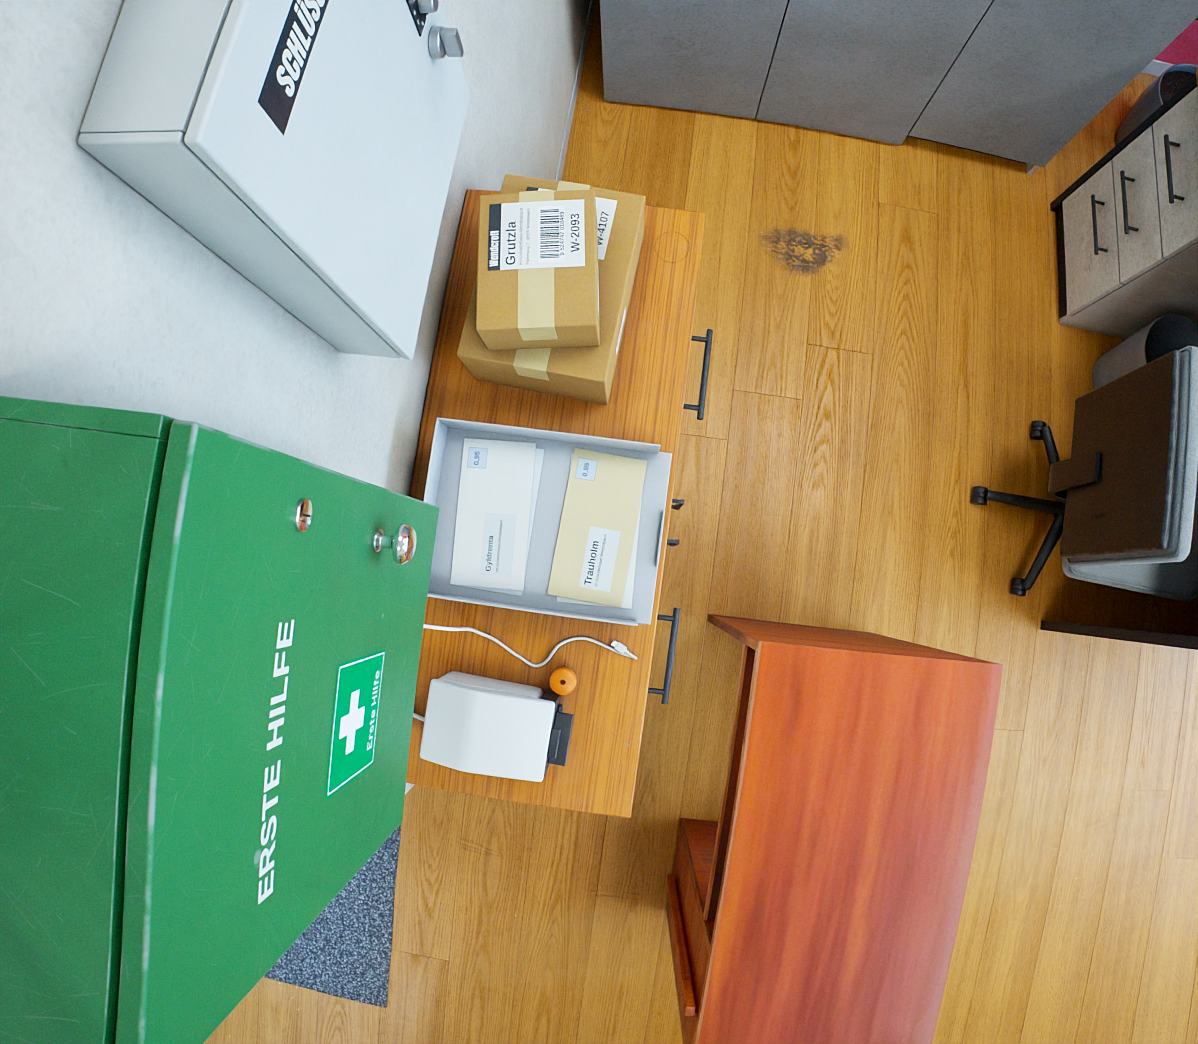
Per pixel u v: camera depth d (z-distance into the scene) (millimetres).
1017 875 1886
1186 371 1137
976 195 2091
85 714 284
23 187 309
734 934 1167
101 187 364
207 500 316
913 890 1171
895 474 2005
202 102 335
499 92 1241
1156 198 1546
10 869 277
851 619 1966
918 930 1163
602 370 973
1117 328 1979
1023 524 1989
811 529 1991
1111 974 1847
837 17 1587
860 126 2031
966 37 1556
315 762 477
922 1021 1144
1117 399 1338
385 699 632
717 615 1944
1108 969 1849
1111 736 1924
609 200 997
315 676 468
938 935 1161
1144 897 1870
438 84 684
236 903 361
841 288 2059
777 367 2036
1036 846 1894
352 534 513
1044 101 1716
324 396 749
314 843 480
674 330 1122
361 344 726
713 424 2020
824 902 1171
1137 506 1209
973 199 2089
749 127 2113
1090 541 1368
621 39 1799
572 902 1892
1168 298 1711
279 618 406
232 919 356
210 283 502
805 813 1188
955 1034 1836
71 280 356
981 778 1190
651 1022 1852
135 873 278
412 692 721
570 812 1918
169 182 380
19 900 275
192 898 315
